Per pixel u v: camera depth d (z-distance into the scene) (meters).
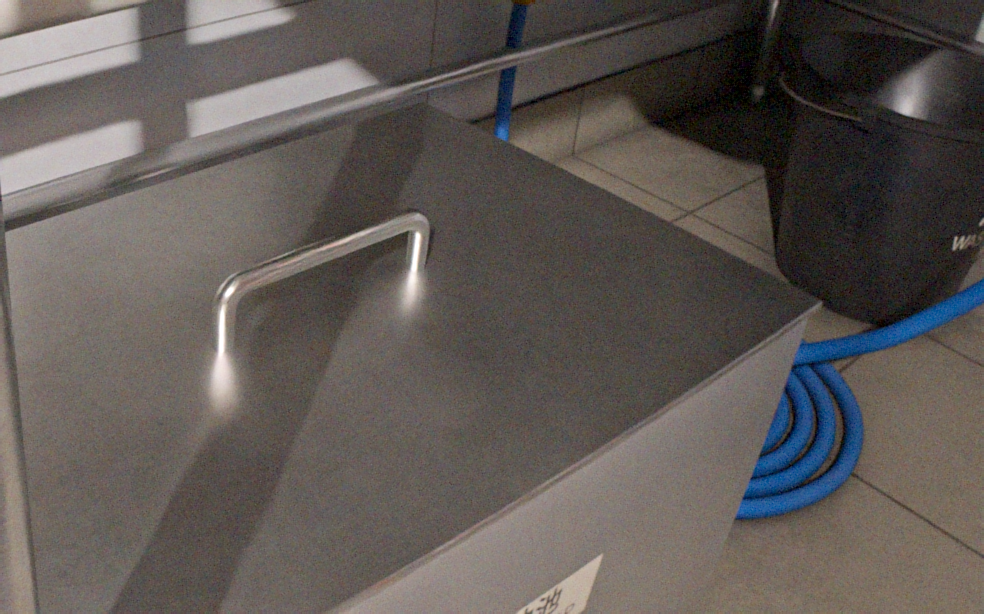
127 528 0.483
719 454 0.613
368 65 1.197
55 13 0.757
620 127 1.508
